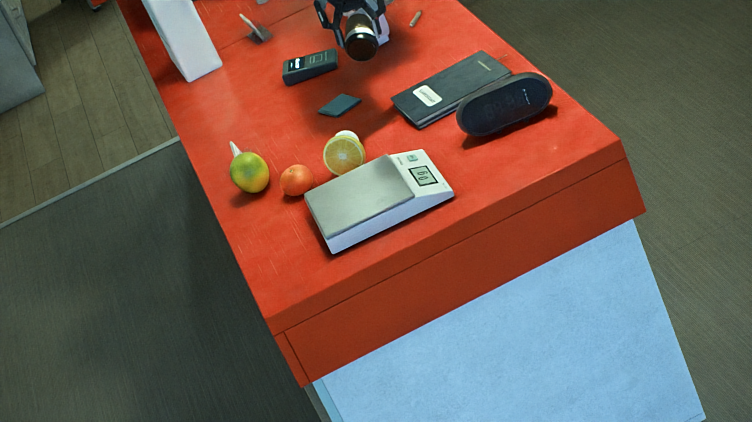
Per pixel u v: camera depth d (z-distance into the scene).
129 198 5.542
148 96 6.294
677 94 4.666
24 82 6.766
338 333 2.729
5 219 5.808
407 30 3.484
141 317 4.780
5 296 5.264
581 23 5.326
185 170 5.559
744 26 4.862
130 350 4.637
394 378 2.821
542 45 5.299
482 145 2.899
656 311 2.919
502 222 2.730
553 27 5.384
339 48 3.546
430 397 2.858
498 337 2.846
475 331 2.828
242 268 2.856
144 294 4.897
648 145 4.484
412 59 3.342
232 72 3.672
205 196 5.319
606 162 2.739
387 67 3.357
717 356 3.583
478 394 2.884
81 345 4.777
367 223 2.751
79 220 5.548
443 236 2.709
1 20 6.633
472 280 2.760
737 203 4.068
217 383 4.302
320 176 3.047
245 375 4.281
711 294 3.786
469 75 3.123
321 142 3.172
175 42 3.673
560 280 2.834
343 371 2.786
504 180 2.759
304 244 2.843
